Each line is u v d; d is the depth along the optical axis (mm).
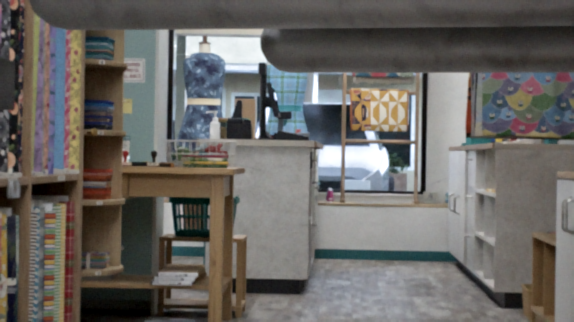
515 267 8274
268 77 12213
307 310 7967
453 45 1201
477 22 788
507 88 6886
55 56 4477
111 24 850
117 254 5313
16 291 3976
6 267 3841
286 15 812
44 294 4372
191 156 6877
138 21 842
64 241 4659
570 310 5606
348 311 7956
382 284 9679
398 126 12160
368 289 9295
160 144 7687
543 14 771
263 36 1258
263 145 8854
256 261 8869
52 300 4386
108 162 5314
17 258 3979
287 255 8863
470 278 10304
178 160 7263
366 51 1225
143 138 7561
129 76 7560
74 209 4734
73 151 4713
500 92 6889
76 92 4719
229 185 7329
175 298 7883
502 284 8276
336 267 11079
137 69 7559
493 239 8656
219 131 8966
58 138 4511
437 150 12428
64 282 4707
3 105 1548
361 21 805
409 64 1222
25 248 4023
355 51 1228
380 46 1220
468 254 9971
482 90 6890
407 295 8943
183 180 6834
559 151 8268
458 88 12424
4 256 3830
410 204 11961
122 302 7835
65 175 4553
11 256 3893
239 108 9633
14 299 3904
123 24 848
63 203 4705
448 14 785
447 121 12426
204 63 12151
